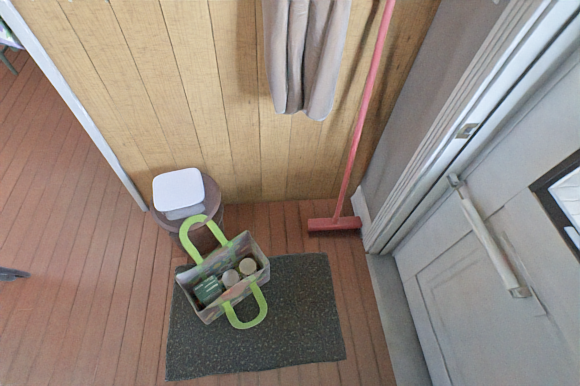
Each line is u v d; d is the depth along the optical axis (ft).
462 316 3.437
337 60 2.612
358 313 4.607
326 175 5.056
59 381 4.068
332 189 5.437
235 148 4.326
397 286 4.824
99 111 3.593
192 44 2.999
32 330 4.386
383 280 4.870
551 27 1.951
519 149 2.556
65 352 4.244
